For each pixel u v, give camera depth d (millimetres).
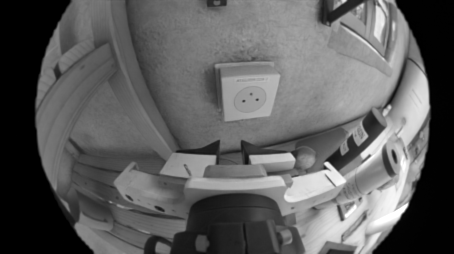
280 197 56
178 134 300
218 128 294
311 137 382
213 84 200
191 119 260
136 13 97
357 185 104
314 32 150
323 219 182
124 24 82
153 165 295
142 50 141
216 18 127
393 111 435
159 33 130
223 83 156
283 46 168
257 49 168
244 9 123
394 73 261
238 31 145
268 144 383
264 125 322
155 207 58
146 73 170
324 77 238
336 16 98
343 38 153
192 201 54
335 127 435
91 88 58
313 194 61
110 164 265
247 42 159
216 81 190
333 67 220
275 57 182
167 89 203
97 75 64
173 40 139
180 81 189
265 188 52
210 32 140
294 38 159
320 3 108
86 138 222
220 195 51
